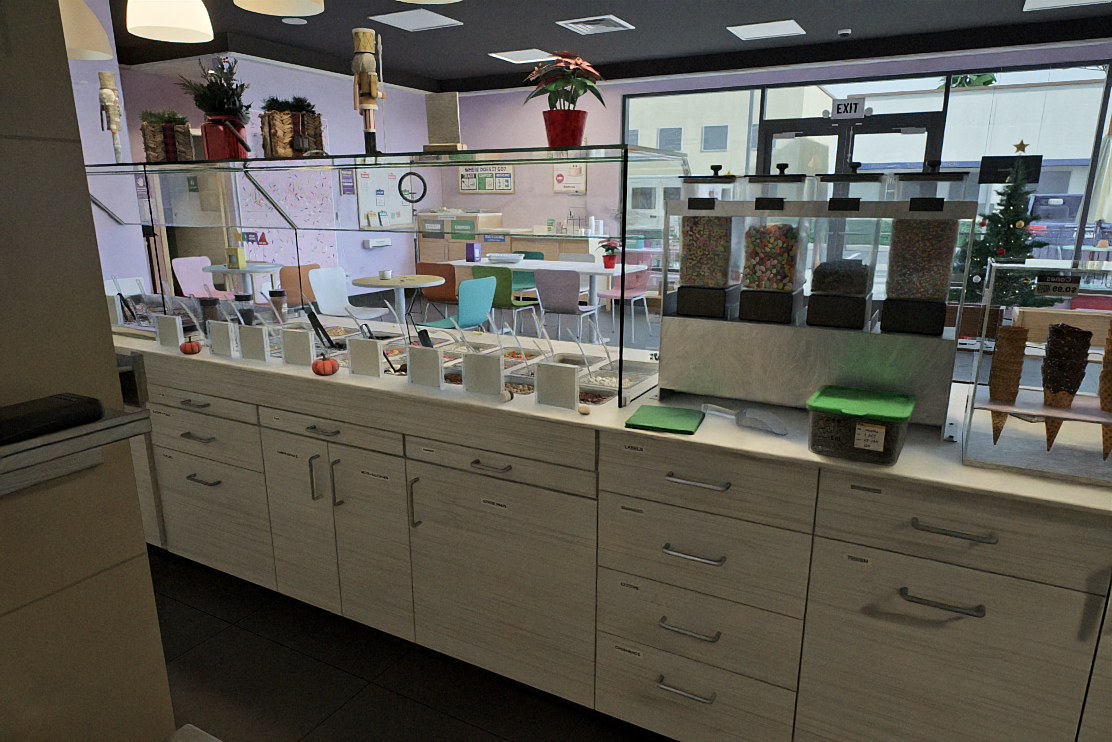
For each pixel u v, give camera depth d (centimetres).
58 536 54.3
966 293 684.5
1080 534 120.7
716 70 796.8
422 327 278.3
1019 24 659.4
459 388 189.0
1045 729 130.2
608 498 164.5
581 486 167.4
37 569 53.2
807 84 778.3
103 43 291.1
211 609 241.8
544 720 190.5
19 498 51.6
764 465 144.7
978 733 136.1
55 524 54.0
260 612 240.1
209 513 243.5
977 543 128.7
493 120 966.5
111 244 348.4
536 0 580.7
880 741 146.0
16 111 48.5
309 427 205.7
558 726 188.4
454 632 198.9
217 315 260.3
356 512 207.3
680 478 151.1
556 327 771.5
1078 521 120.4
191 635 227.4
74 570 55.6
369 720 190.5
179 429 240.9
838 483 138.4
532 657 186.9
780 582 148.7
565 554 174.1
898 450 135.0
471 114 980.9
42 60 49.5
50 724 55.5
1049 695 128.6
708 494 152.2
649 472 157.8
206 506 243.4
